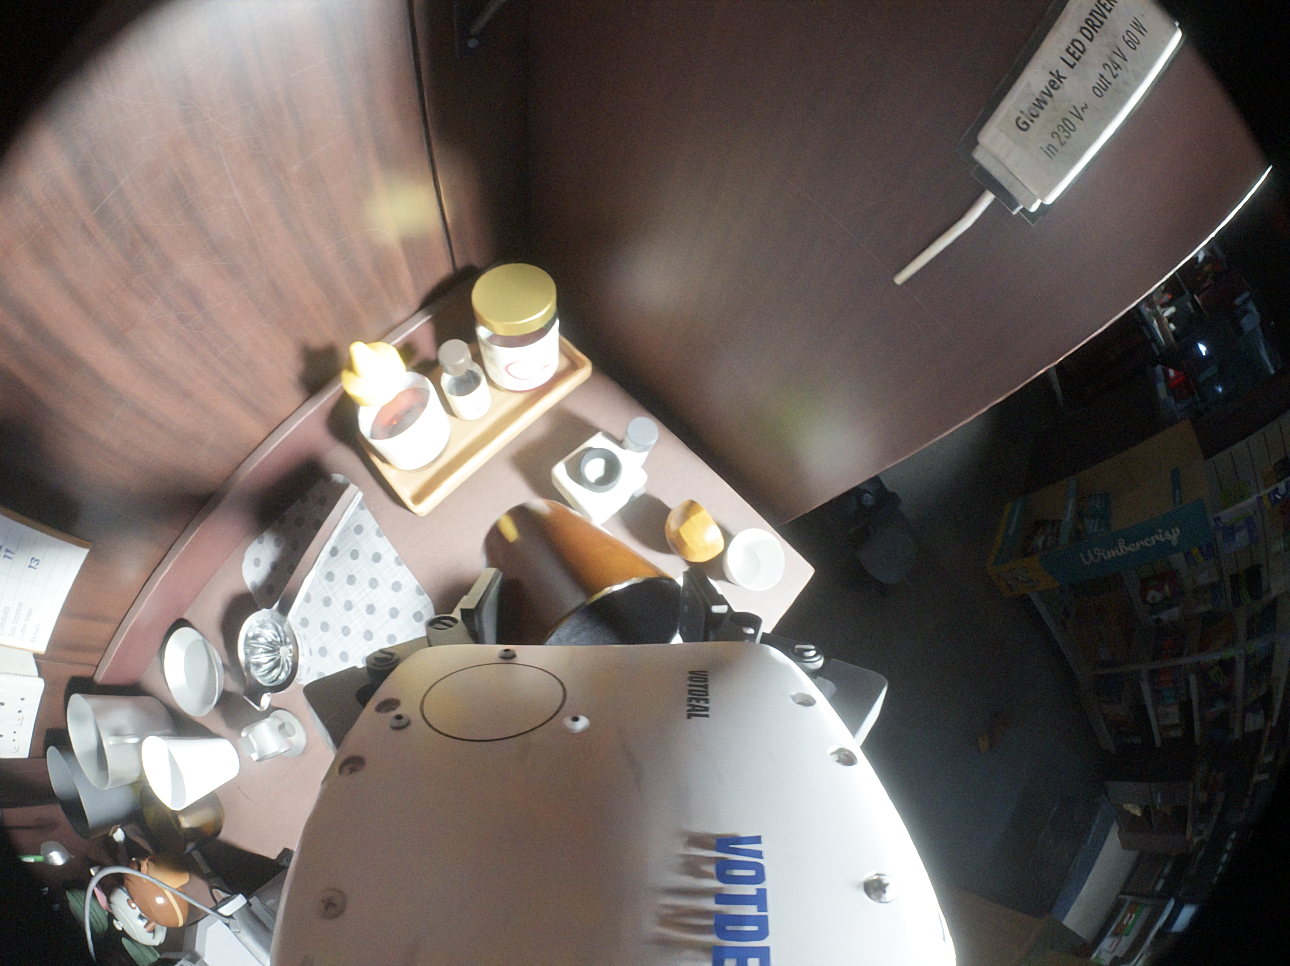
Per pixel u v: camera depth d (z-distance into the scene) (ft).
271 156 0.485
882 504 3.737
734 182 0.699
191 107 0.257
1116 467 3.243
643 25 0.509
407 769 0.173
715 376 1.192
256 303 0.710
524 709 0.234
